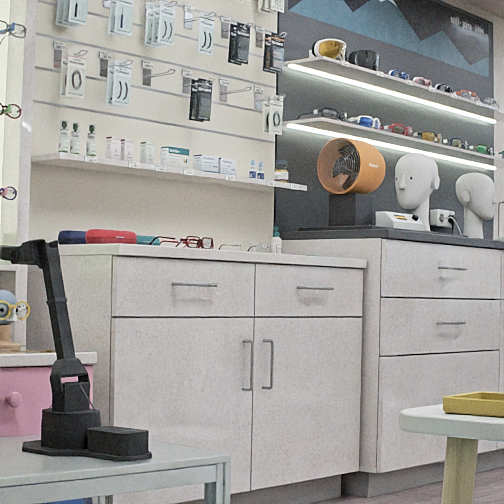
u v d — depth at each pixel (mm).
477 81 5080
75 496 2033
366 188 3922
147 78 3512
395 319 3710
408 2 4648
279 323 3383
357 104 4365
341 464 3620
